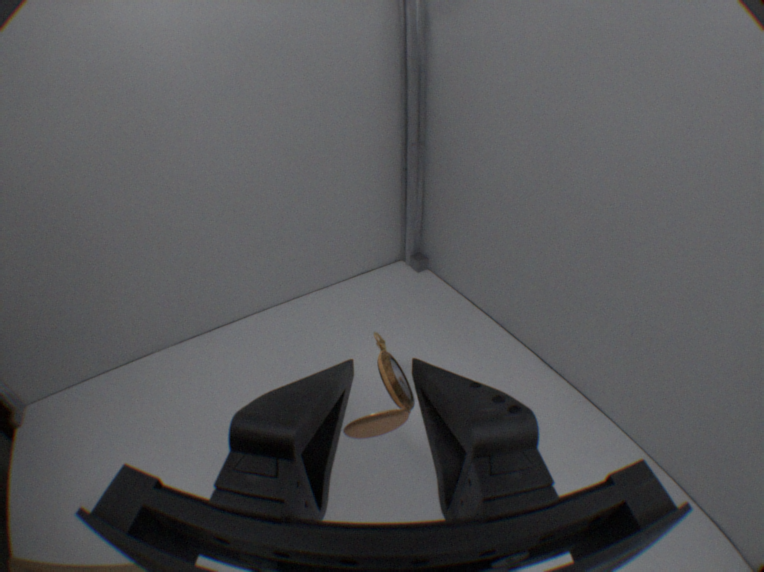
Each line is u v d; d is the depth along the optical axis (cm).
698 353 16.1
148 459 25.0
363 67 34.8
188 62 22.9
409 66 35.4
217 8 20.3
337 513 23.2
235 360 39.5
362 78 35.7
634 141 17.5
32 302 22.1
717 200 11.8
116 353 35.4
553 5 16.4
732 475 9.2
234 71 26.8
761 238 8.2
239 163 34.0
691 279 16.2
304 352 41.0
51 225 21.1
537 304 35.8
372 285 53.4
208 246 37.5
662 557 10.3
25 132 12.7
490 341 41.3
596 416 28.8
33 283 21.5
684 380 17.8
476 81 30.4
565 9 15.7
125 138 23.4
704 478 13.2
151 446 26.6
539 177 29.1
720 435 12.4
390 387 11.8
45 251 21.7
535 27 19.8
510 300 40.3
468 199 40.9
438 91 36.7
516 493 5.0
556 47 19.3
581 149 23.0
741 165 8.3
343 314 47.4
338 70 33.4
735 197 9.9
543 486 5.0
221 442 28.9
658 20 8.6
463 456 9.1
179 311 39.6
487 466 5.9
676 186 15.3
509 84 26.7
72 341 29.2
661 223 17.9
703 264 14.7
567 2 14.9
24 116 11.5
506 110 28.9
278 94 31.5
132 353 37.3
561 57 19.6
